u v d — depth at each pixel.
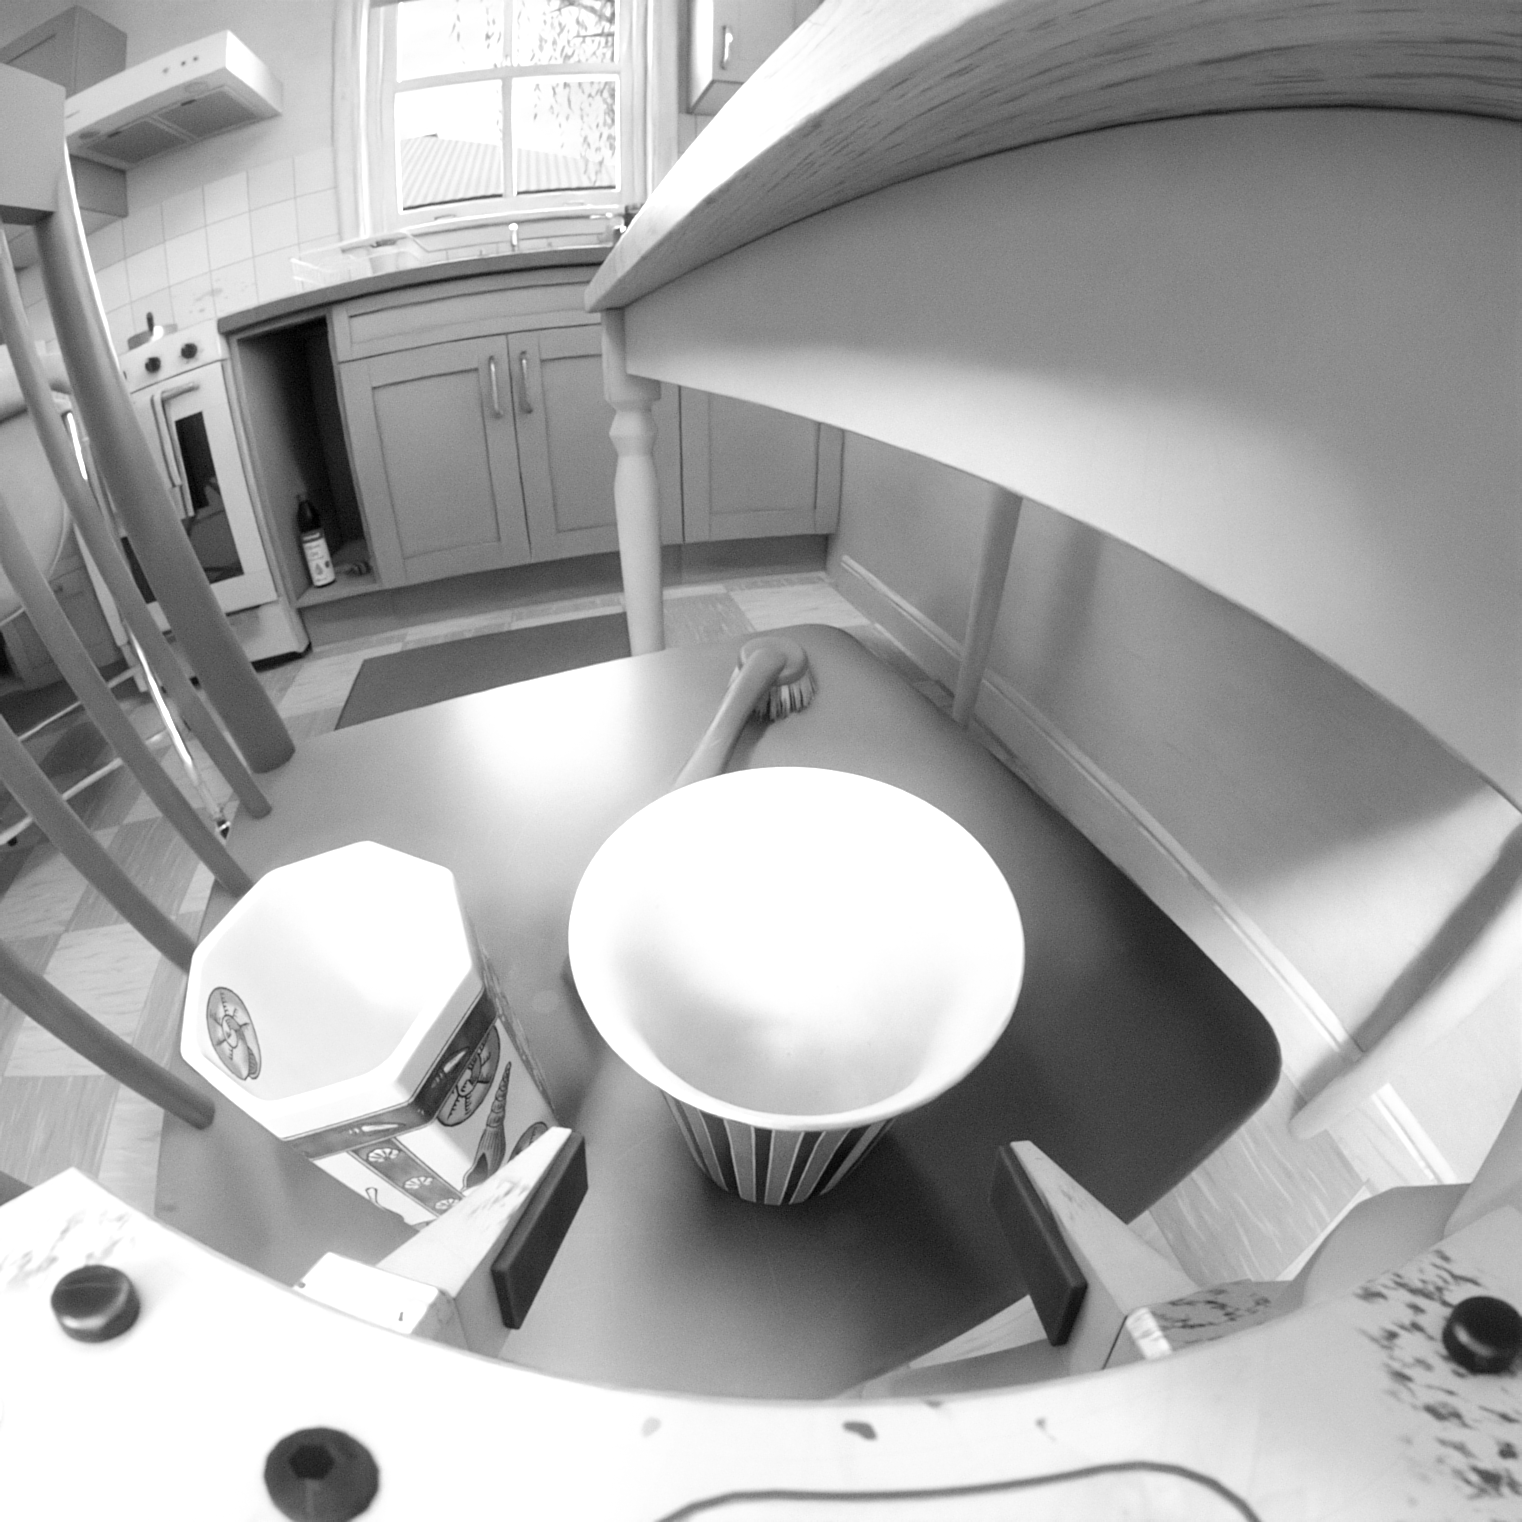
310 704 1.267
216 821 0.942
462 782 0.322
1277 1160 0.503
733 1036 0.199
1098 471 0.100
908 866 0.149
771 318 0.228
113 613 1.110
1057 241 0.088
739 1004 0.192
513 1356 0.123
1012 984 0.107
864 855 0.157
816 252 0.177
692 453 1.463
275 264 1.163
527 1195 0.064
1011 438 0.121
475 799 0.311
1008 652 1.118
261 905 0.128
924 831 0.145
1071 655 0.956
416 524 1.356
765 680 0.334
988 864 0.131
